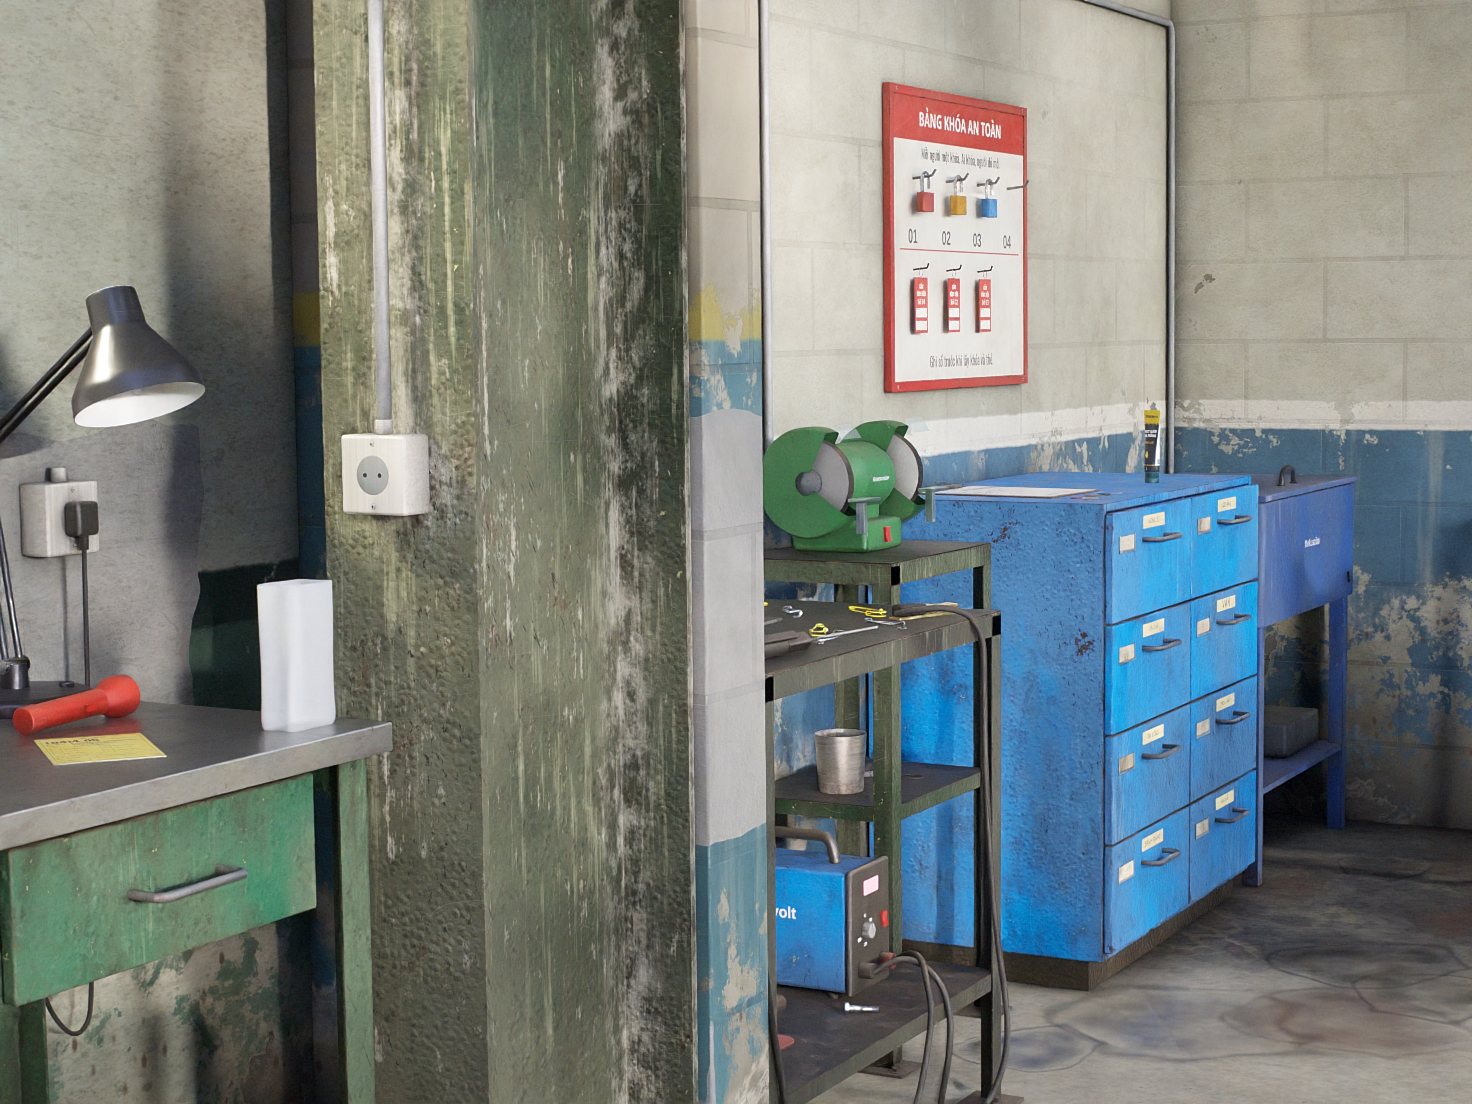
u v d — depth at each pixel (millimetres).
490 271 2773
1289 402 6181
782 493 4215
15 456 2830
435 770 2651
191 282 3082
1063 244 5650
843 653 3427
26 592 2852
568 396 2923
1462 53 5905
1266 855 5804
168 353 2486
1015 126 5344
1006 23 5319
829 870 3790
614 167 2990
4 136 2798
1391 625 6103
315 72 2652
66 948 2175
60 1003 2921
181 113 3055
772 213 4416
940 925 4768
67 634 2913
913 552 4267
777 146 4424
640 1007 3072
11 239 2813
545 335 2875
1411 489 6051
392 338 2631
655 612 3014
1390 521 6083
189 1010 3122
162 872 2281
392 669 2667
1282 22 6109
